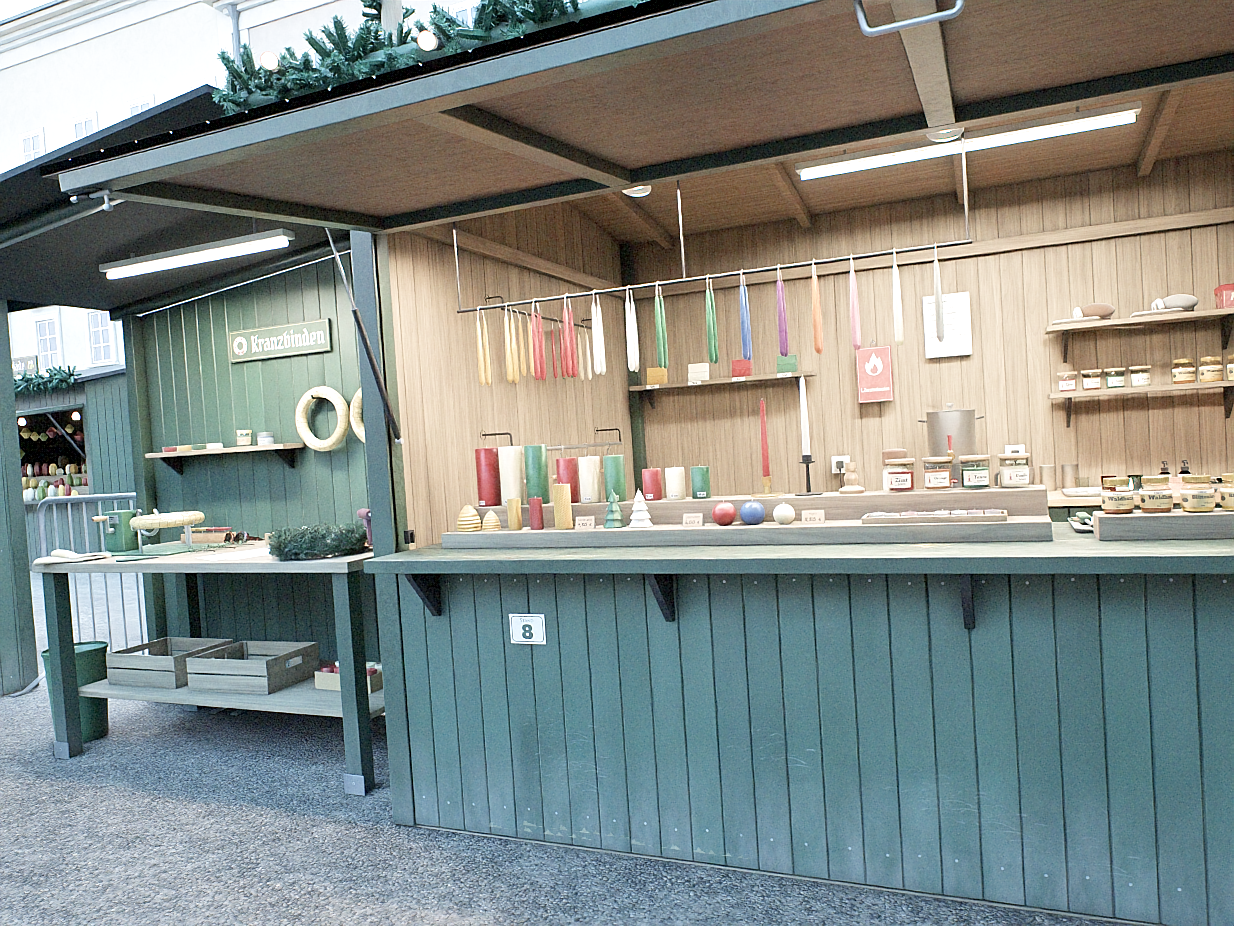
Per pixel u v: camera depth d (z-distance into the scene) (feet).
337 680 11.678
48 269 12.531
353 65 7.844
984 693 7.111
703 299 15.577
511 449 9.662
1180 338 12.816
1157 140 11.701
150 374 14.983
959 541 7.382
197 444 14.644
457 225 11.046
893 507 8.017
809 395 14.945
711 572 7.401
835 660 7.562
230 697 11.688
